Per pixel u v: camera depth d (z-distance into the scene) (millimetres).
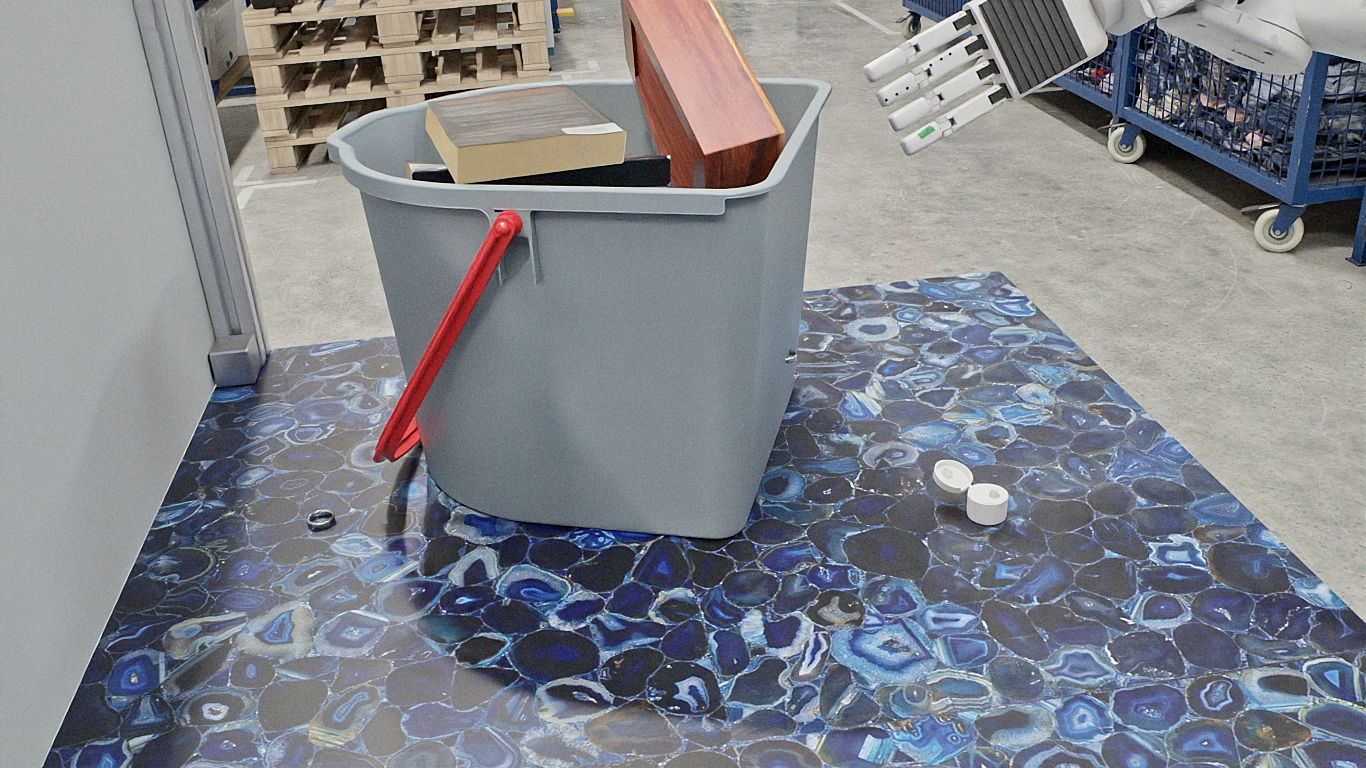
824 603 784
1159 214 3663
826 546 842
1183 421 2528
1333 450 2389
